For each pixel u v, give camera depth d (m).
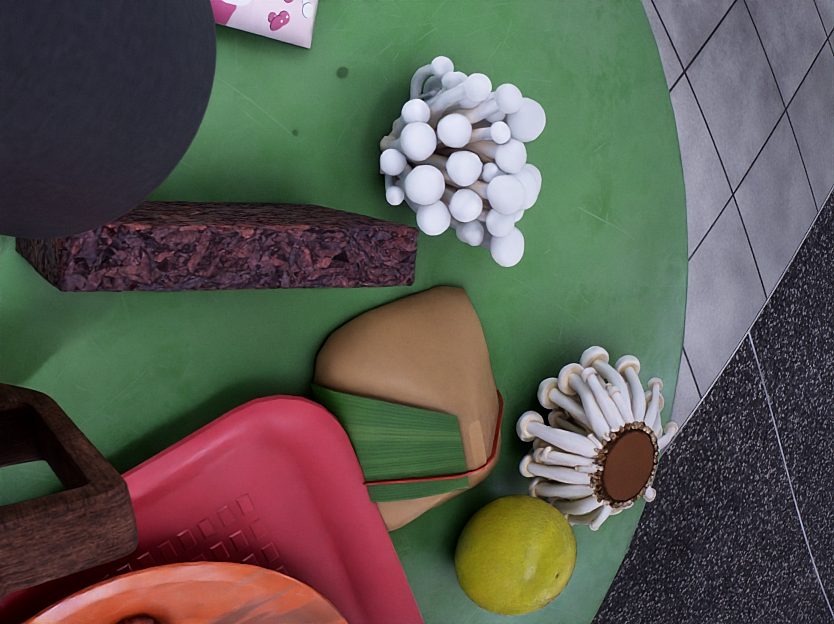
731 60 1.546
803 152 1.662
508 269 0.473
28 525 0.227
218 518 0.427
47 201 0.158
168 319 0.417
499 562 0.428
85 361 0.407
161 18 0.155
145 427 0.418
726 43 1.537
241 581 0.410
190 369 0.422
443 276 0.460
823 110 1.686
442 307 0.442
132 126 0.157
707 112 1.526
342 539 0.444
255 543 0.435
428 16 0.445
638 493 0.422
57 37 0.127
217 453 0.417
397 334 0.431
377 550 0.437
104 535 0.235
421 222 0.403
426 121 0.401
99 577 0.412
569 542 0.428
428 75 0.447
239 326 0.427
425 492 0.417
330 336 0.439
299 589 0.417
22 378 0.399
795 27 1.627
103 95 0.144
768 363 1.676
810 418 1.777
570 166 0.482
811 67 1.658
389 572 0.441
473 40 0.454
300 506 0.440
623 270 0.503
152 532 0.418
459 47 0.452
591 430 0.441
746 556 1.746
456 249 0.461
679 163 0.513
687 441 1.595
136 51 0.148
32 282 0.397
